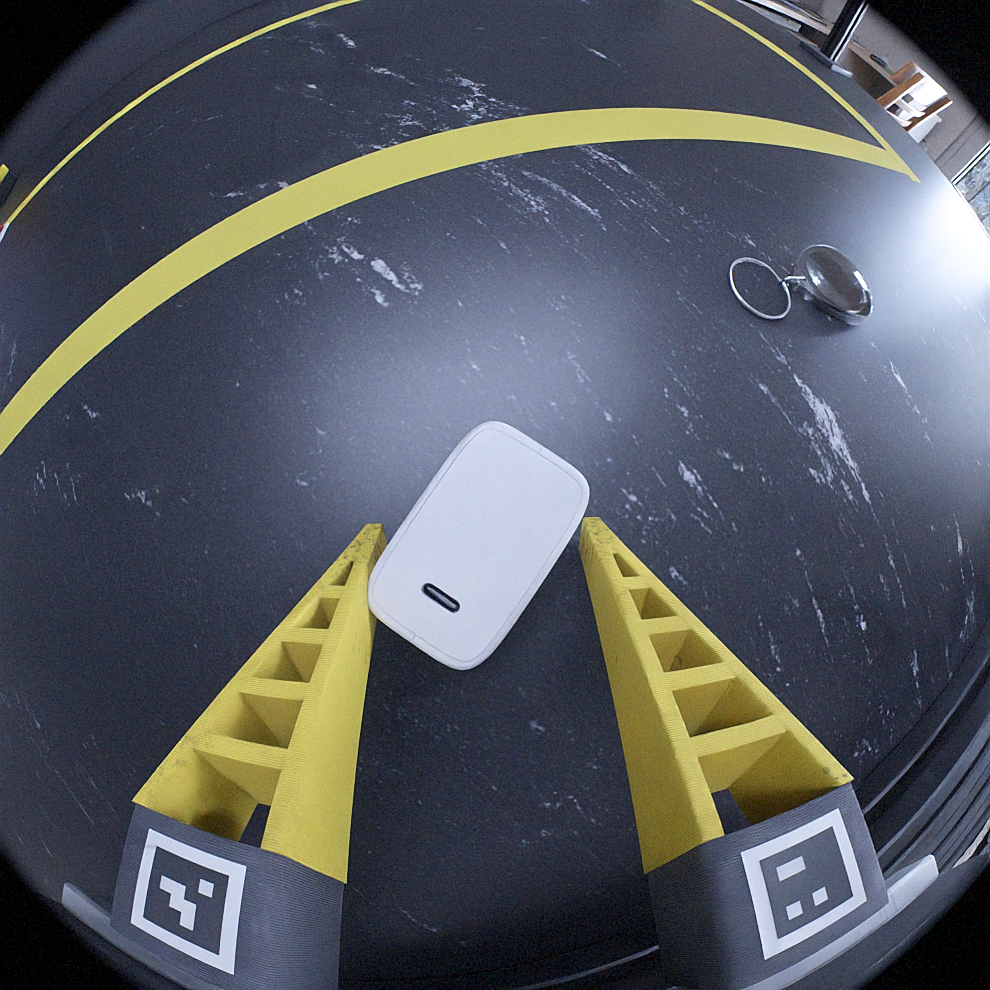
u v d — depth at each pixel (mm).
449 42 158
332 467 118
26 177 171
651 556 116
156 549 113
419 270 128
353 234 130
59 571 110
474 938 94
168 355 123
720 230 134
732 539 117
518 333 125
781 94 165
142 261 131
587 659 111
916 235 148
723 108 153
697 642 65
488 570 85
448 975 89
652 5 191
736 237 134
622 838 102
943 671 109
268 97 150
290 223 131
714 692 58
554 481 87
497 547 85
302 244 130
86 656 105
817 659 111
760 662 111
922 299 138
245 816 51
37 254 138
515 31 163
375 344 123
